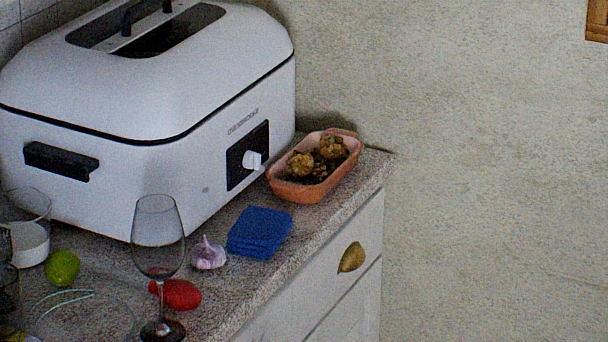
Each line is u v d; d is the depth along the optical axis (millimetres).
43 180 2095
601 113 2253
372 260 2457
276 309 2082
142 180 2003
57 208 2102
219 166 2136
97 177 2037
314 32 2465
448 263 2499
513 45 2287
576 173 2312
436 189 2456
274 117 2297
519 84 2306
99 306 1923
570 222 2350
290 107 2351
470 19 2309
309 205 2245
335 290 2308
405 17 2367
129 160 1995
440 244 2493
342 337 2394
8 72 2097
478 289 2487
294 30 2484
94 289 1967
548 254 2392
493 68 2320
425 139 2431
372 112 2465
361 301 2466
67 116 2030
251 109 2208
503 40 2293
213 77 2109
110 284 1983
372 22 2401
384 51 2410
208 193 2116
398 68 2408
